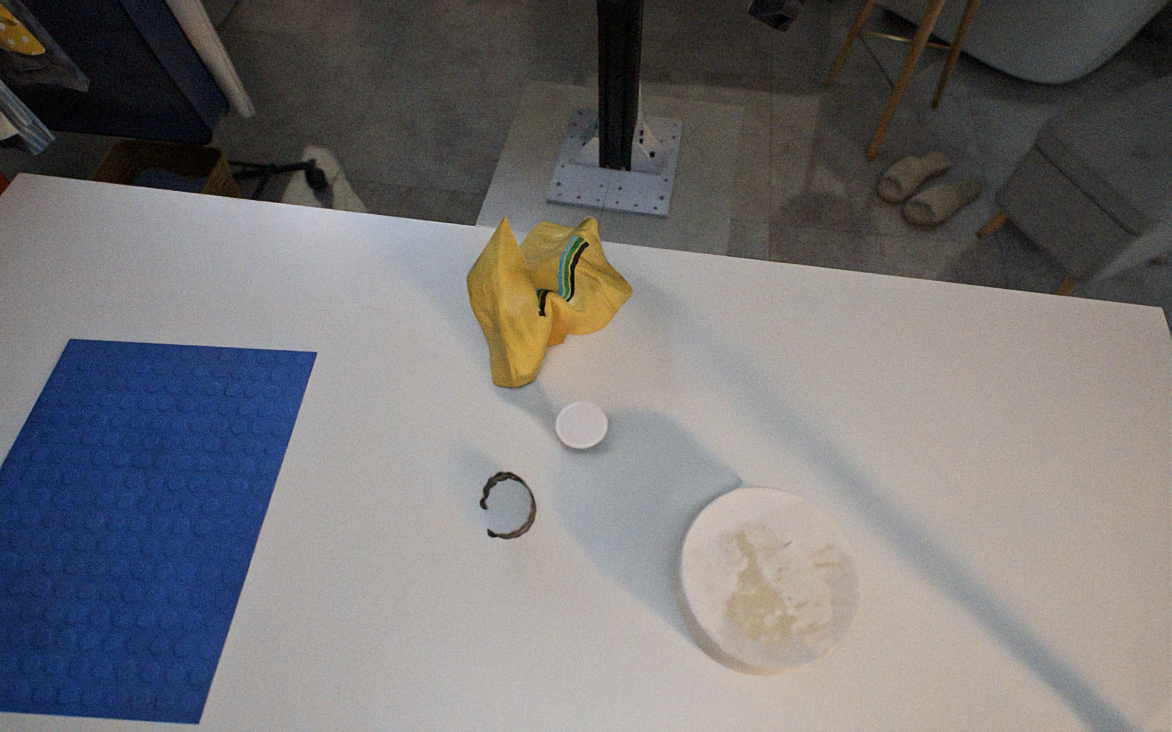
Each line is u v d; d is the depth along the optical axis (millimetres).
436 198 1852
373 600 610
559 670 583
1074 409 713
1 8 921
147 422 693
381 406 708
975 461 683
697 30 2234
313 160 1837
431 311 768
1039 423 705
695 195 1226
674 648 593
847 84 2105
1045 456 686
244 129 1981
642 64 2145
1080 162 1442
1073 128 1469
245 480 662
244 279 788
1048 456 686
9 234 819
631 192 1215
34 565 620
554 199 1205
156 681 573
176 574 617
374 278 791
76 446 679
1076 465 682
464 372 729
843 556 565
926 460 683
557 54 2166
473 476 670
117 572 618
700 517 580
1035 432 700
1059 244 1565
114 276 789
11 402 706
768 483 669
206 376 720
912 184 1837
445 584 618
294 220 834
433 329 756
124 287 781
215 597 607
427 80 2097
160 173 1590
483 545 636
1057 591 620
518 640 595
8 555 624
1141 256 1539
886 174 1864
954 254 1770
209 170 1625
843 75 2127
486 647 592
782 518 581
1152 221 1361
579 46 2187
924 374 733
